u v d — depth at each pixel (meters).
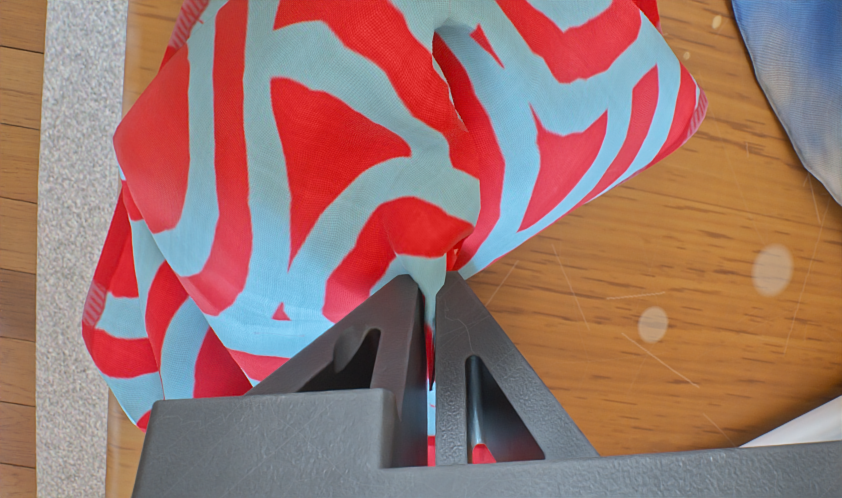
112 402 0.195
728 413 0.212
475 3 0.114
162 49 0.175
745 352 0.208
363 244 0.138
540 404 0.115
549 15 0.132
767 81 0.188
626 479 0.080
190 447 0.087
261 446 0.087
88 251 0.976
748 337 0.207
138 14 0.173
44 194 0.954
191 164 0.139
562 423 0.113
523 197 0.143
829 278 0.205
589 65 0.141
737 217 0.198
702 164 0.194
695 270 0.201
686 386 0.209
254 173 0.130
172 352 0.171
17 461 1.040
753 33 0.184
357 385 0.120
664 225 0.197
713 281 0.202
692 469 0.080
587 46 0.140
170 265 0.159
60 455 1.038
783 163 0.196
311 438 0.087
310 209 0.133
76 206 0.961
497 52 0.117
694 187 0.195
